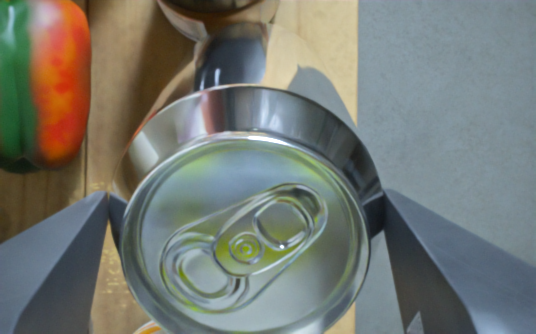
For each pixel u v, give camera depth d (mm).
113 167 320
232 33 191
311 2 322
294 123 116
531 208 1176
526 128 1177
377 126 1174
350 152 121
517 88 1178
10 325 80
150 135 121
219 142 108
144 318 319
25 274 93
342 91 322
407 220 117
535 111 1178
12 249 102
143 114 321
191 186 116
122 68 321
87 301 116
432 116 1176
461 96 1177
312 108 121
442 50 1177
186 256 123
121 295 320
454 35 1178
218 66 142
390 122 1175
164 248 122
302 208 117
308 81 140
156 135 120
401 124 1175
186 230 121
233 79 126
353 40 322
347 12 322
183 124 117
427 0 1178
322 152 116
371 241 128
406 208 123
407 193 1174
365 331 1170
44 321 92
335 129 121
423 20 1178
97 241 125
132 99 321
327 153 116
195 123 116
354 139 124
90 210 121
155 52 321
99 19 321
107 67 321
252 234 120
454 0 1179
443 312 94
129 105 321
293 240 122
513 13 1179
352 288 124
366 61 1175
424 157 1175
